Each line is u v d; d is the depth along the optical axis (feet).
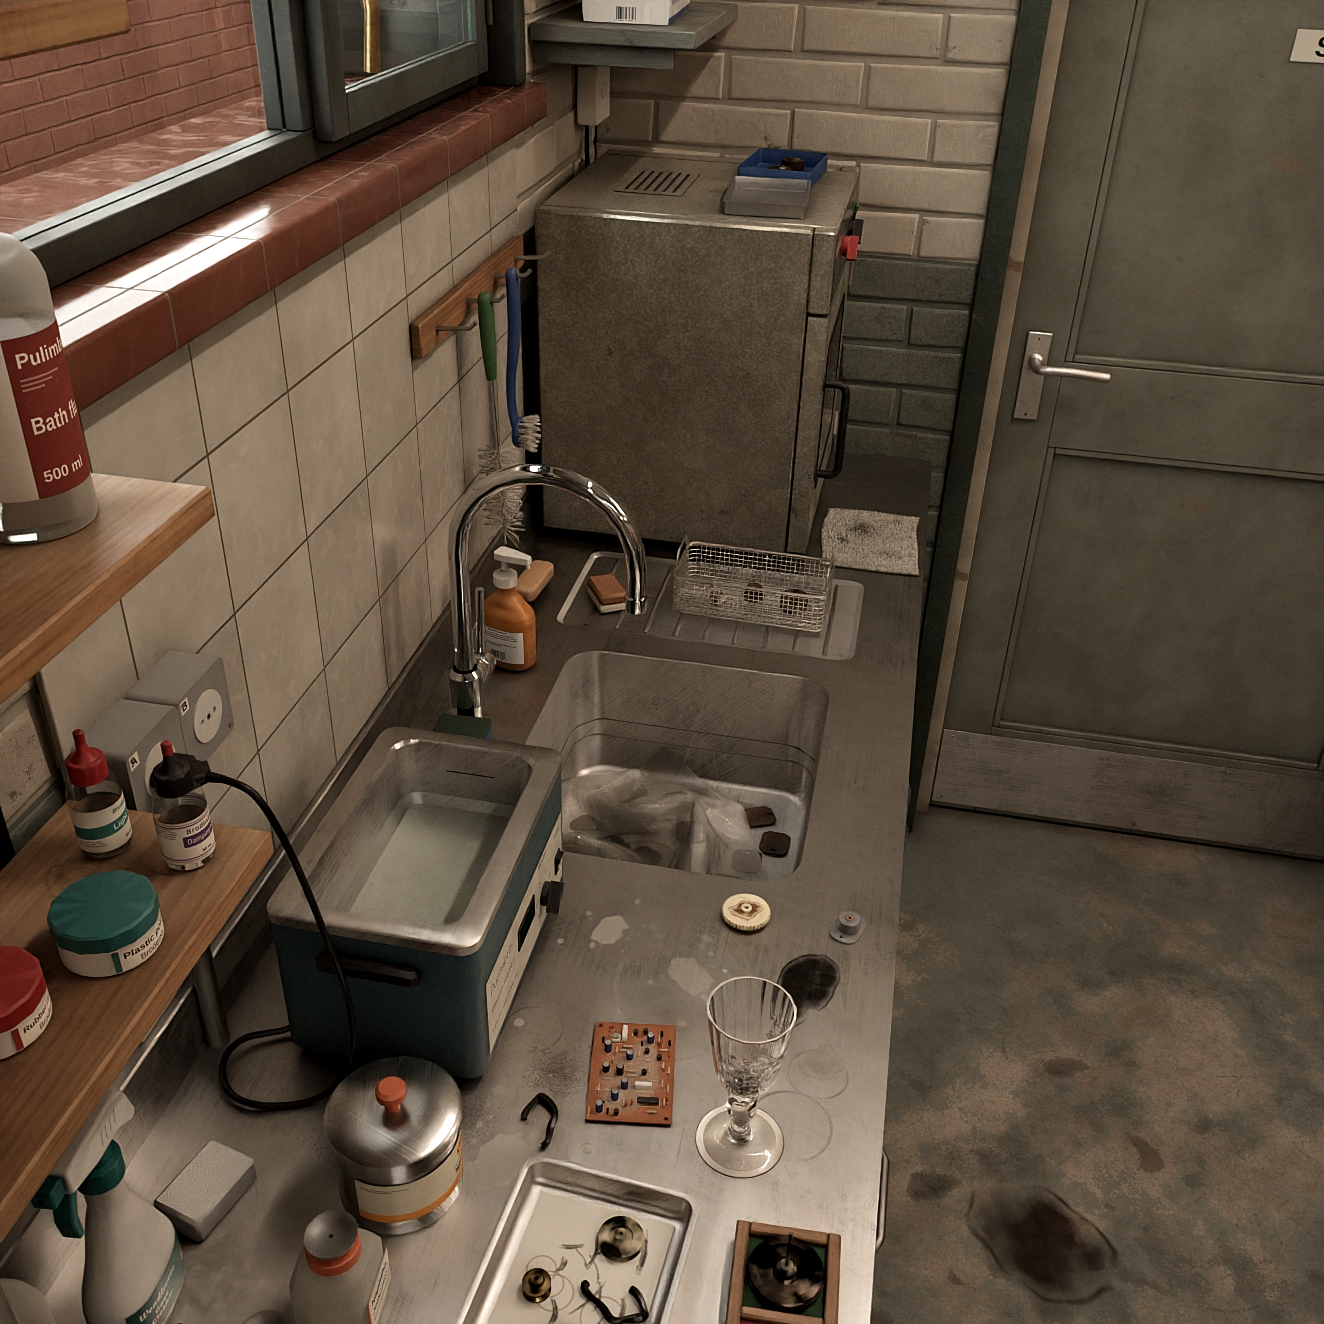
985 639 8.627
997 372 7.617
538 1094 3.748
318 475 4.196
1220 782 8.834
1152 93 6.807
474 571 5.901
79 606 2.139
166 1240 3.138
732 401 6.162
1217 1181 6.839
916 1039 7.593
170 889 2.791
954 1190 6.749
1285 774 8.709
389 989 3.618
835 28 6.657
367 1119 3.321
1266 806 8.861
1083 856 9.012
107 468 3.064
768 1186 3.536
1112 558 8.195
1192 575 8.148
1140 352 7.504
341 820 3.892
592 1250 3.347
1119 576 8.249
